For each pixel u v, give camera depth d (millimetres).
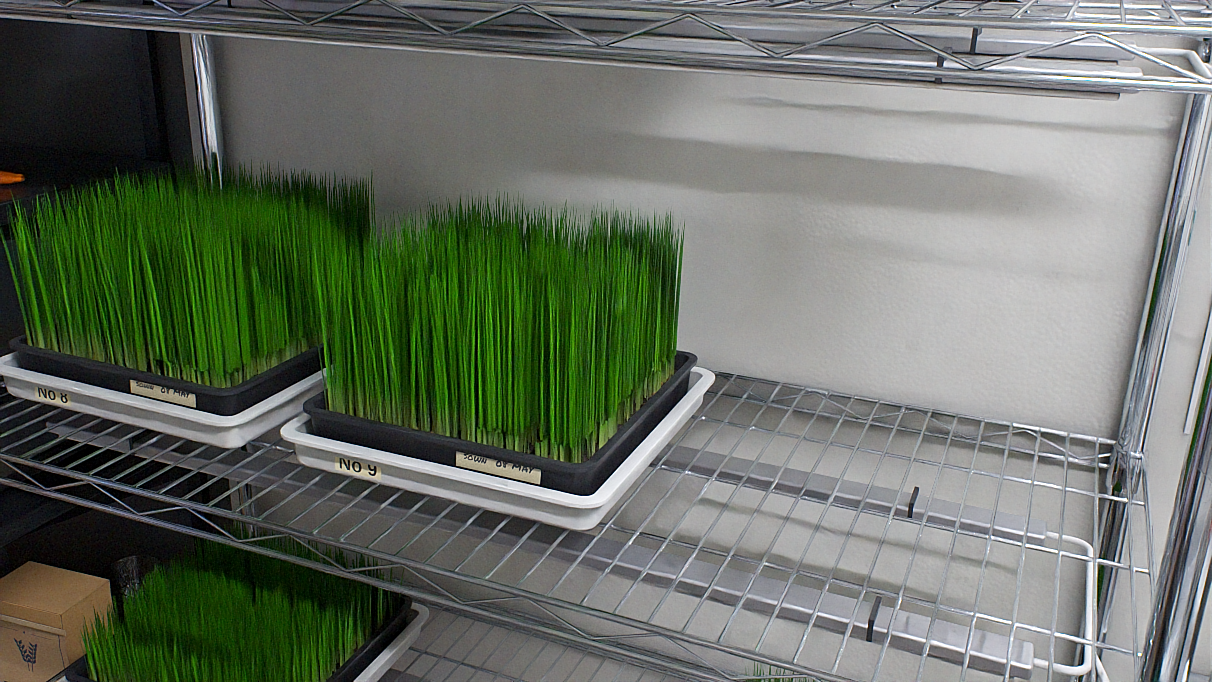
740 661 1282
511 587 776
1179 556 588
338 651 1211
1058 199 990
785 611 824
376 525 1443
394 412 914
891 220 1054
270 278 1007
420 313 936
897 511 970
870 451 1003
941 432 1100
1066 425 1050
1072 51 804
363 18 1033
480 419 876
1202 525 577
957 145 1010
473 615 1414
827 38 575
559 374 836
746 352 1157
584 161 1162
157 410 966
